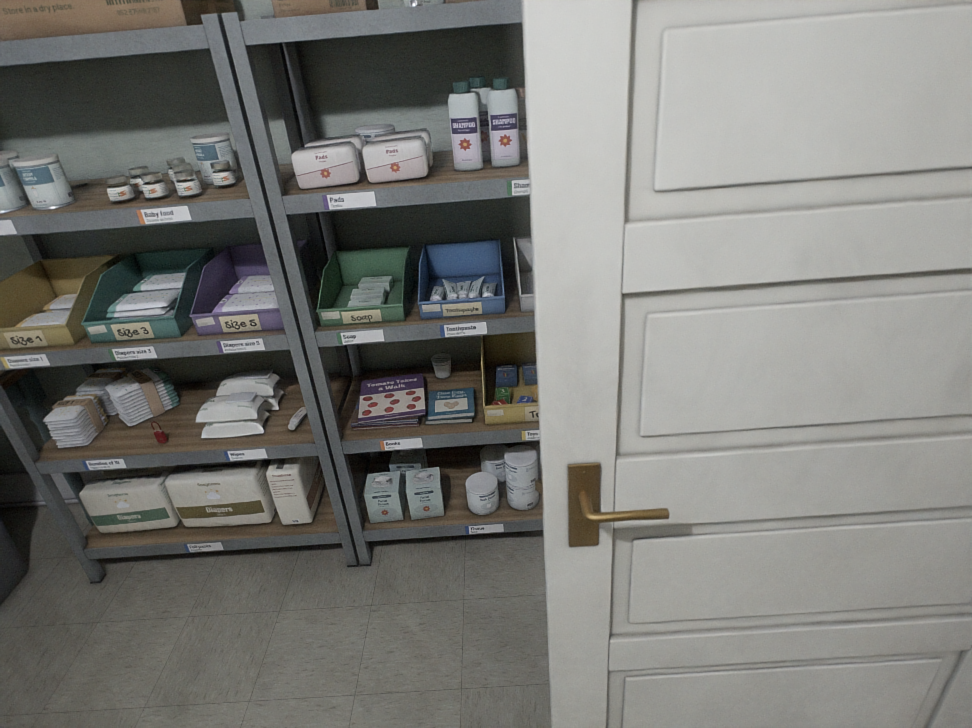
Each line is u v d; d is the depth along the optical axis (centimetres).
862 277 78.3
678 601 107.4
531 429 187.3
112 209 152.2
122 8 134.0
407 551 219.5
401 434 190.0
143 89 181.5
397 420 192.2
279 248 159.8
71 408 195.6
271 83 181.2
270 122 186.5
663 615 109.2
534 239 74.0
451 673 177.2
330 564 216.8
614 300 78.1
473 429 189.5
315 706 171.6
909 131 69.0
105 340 174.4
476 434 187.9
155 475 210.7
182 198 158.0
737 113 67.8
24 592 215.9
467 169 161.1
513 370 213.4
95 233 202.7
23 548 235.3
